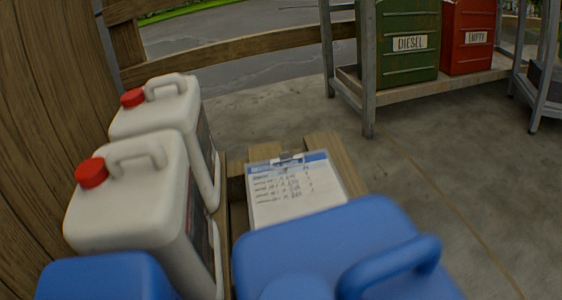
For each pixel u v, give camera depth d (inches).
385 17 38.91
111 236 12.48
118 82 53.63
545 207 26.21
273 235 11.45
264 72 69.02
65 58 28.84
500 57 55.74
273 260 10.48
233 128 49.98
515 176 31.78
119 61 45.39
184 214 15.97
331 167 30.09
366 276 7.73
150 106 23.07
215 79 69.63
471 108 46.81
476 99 49.24
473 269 23.23
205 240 19.24
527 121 41.32
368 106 40.06
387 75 44.06
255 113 53.26
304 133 46.25
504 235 25.24
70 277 9.82
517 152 35.45
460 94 51.33
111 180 15.46
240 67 74.08
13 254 13.64
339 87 49.07
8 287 11.73
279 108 53.70
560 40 61.70
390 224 11.09
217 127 50.93
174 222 13.82
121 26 42.33
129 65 46.39
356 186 27.66
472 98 49.68
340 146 33.02
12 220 14.84
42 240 18.19
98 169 14.80
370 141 42.59
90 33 37.44
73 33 31.22
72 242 12.33
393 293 8.64
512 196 29.25
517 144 36.89
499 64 52.20
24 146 18.70
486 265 23.10
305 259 10.37
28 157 19.10
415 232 10.56
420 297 8.27
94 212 13.32
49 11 24.28
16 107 18.06
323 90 57.68
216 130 50.15
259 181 29.66
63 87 27.84
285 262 10.36
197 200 19.96
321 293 8.16
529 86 39.99
